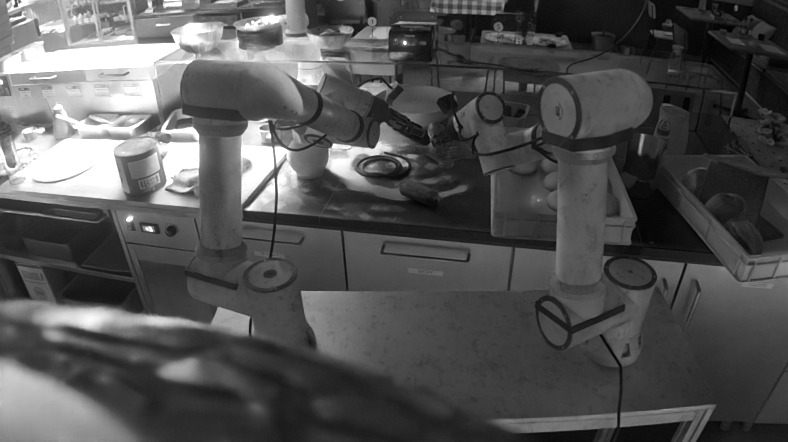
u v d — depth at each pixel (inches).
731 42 173.36
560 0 254.11
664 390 42.98
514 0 259.01
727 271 58.53
